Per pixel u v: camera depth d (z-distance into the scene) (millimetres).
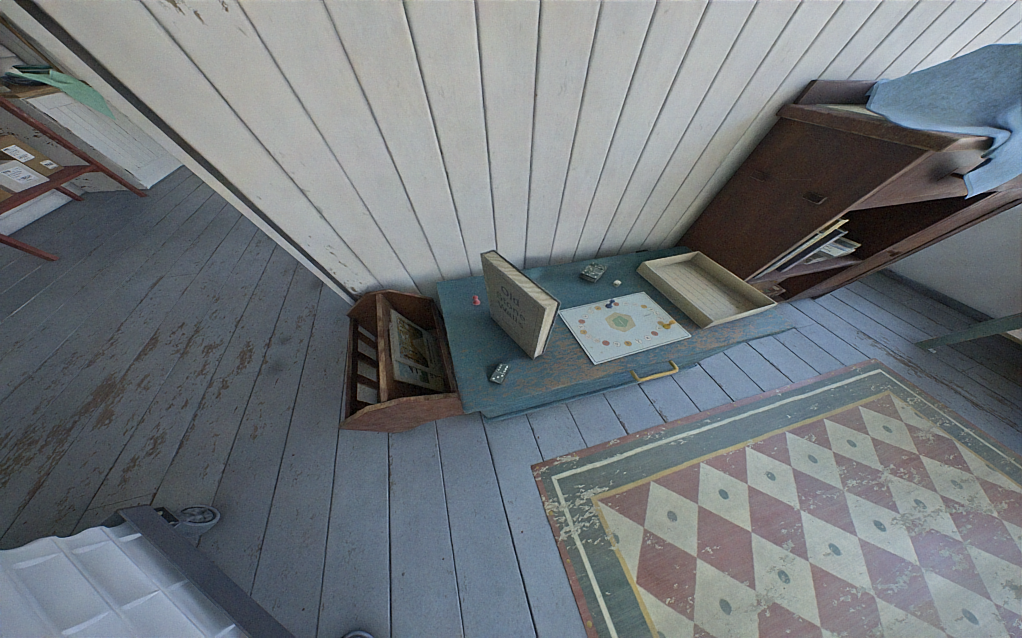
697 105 510
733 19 402
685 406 895
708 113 531
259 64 320
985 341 1152
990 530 689
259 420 813
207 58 306
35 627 331
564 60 394
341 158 434
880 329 1178
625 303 638
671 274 726
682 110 511
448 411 715
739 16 401
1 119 1415
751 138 617
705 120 543
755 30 423
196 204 1732
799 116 526
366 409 481
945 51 544
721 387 949
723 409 890
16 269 1239
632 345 551
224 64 313
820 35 455
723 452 797
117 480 695
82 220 1549
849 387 967
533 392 475
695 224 840
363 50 332
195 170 394
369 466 739
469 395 466
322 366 949
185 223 1569
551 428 829
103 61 289
